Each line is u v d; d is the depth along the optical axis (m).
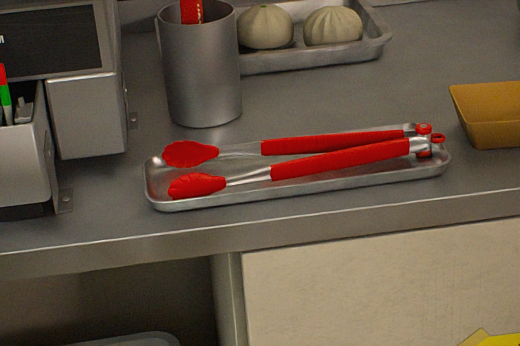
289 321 0.932
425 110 1.043
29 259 0.856
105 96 0.935
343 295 0.926
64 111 0.937
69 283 1.471
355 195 0.899
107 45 0.911
